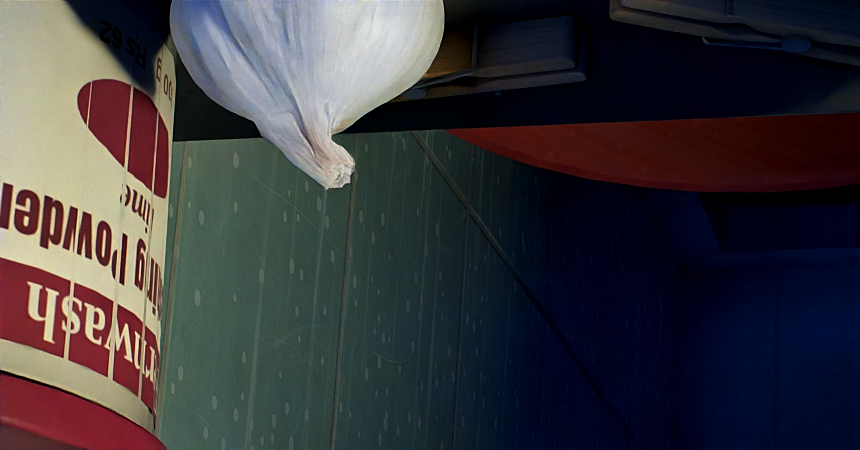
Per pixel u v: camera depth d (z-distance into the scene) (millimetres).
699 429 1902
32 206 420
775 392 1895
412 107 513
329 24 396
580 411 1544
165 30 469
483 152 1307
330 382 1026
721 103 499
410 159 1161
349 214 1060
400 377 1133
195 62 411
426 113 516
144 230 450
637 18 437
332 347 1030
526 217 1406
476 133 1071
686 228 1852
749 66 479
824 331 1901
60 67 432
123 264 439
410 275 1155
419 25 406
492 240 1321
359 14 398
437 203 1209
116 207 439
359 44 401
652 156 1114
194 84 508
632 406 1727
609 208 1661
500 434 1327
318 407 1009
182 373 855
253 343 931
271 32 398
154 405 458
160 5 469
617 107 505
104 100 441
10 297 412
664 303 1876
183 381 856
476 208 1288
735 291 1935
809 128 1105
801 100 494
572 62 459
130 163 446
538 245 1435
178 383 851
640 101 501
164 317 840
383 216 1113
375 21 401
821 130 1102
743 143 1113
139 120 451
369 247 1089
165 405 838
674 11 433
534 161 1096
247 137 537
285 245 973
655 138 1116
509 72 466
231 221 910
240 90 406
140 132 451
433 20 412
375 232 1099
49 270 420
